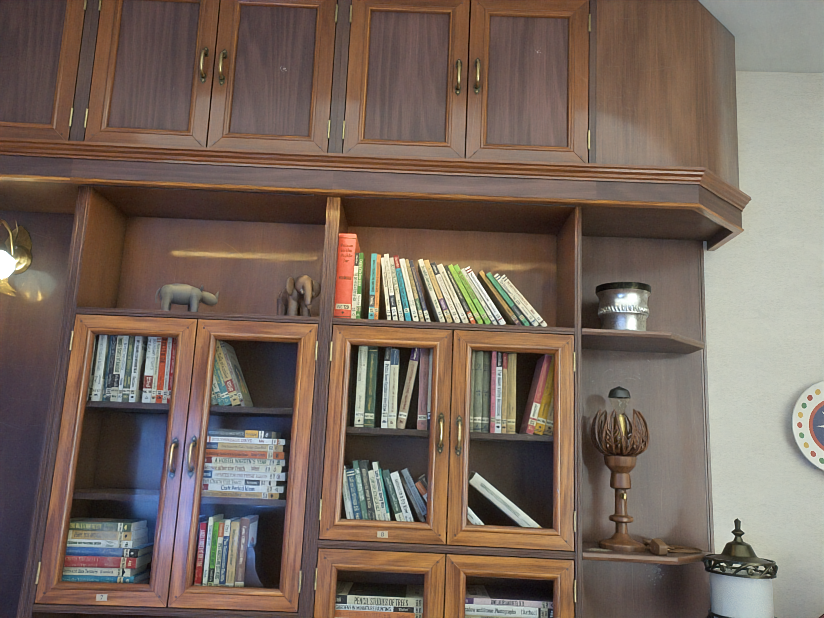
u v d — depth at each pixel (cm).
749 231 229.6
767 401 219.8
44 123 195.8
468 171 191.4
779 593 209.7
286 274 225.9
